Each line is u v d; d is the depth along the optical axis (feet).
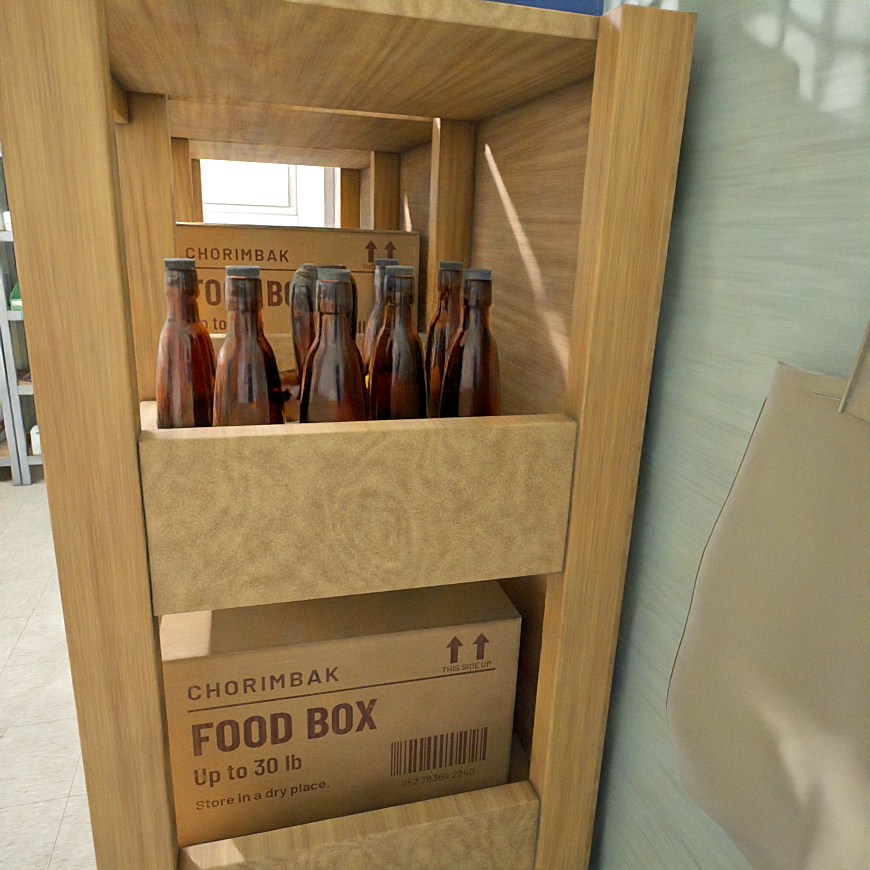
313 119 3.395
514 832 2.411
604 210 1.835
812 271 1.538
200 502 1.768
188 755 2.393
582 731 2.346
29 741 6.164
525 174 2.761
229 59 2.203
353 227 6.393
